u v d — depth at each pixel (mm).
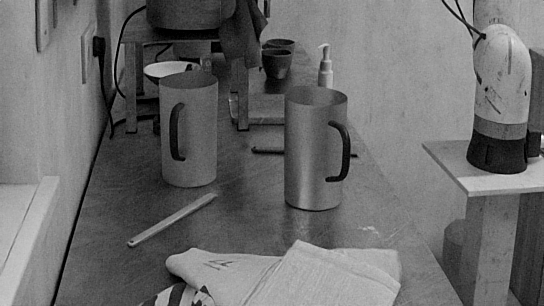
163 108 1454
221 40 1720
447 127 2933
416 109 2897
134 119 1761
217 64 2398
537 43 2884
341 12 2757
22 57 991
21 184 1037
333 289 1074
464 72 2879
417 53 2835
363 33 2789
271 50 2301
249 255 1185
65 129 1289
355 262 1110
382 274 1093
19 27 979
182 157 1436
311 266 1100
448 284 1148
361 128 2890
